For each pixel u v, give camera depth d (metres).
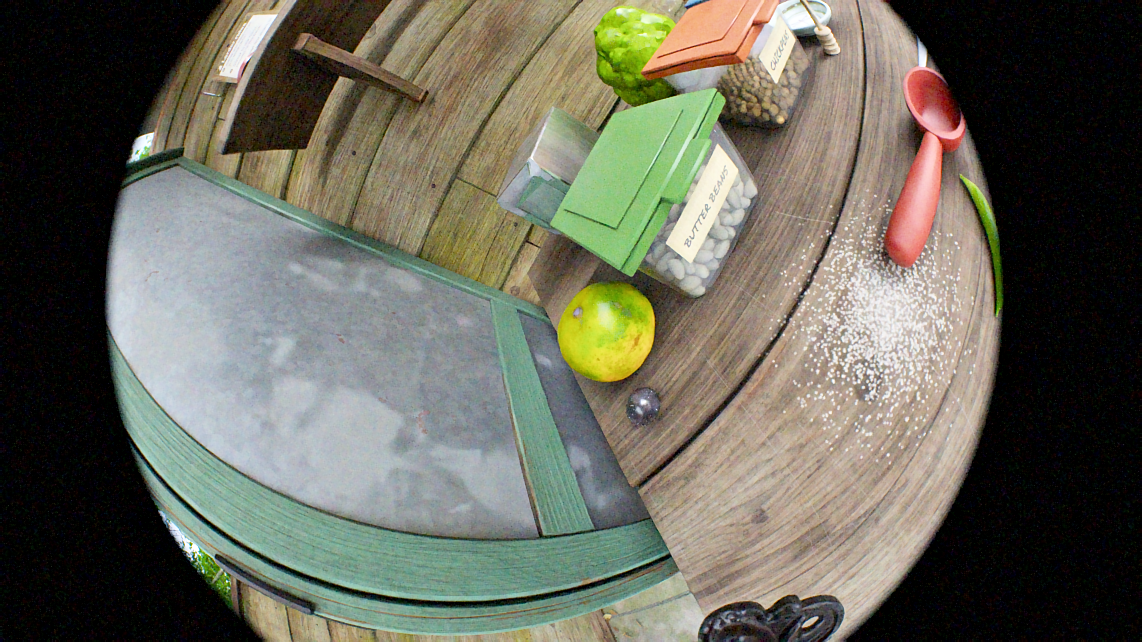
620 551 0.156
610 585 0.125
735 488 0.110
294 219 0.307
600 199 0.173
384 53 0.283
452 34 0.306
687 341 0.184
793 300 0.124
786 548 0.064
